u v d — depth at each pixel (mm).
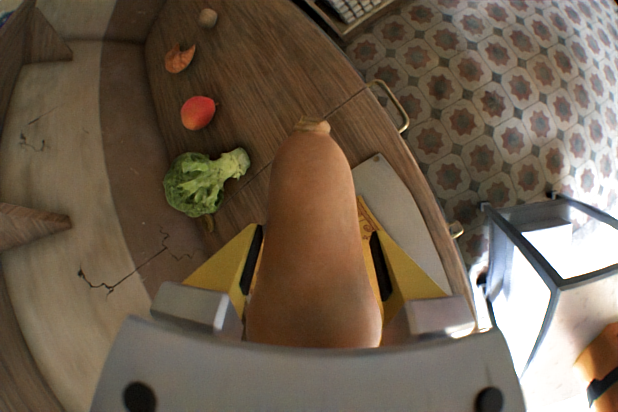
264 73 337
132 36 546
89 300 276
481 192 819
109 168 420
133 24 495
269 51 321
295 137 73
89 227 335
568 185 518
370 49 919
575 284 155
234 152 355
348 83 271
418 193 260
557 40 316
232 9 337
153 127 574
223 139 427
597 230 402
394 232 283
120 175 442
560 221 434
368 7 722
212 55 395
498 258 656
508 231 467
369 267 309
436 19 685
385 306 65
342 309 68
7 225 116
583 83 301
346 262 71
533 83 519
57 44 228
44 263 215
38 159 243
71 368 168
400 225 277
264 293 76
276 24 299
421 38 767
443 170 902
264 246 81
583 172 441
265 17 305
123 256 382
